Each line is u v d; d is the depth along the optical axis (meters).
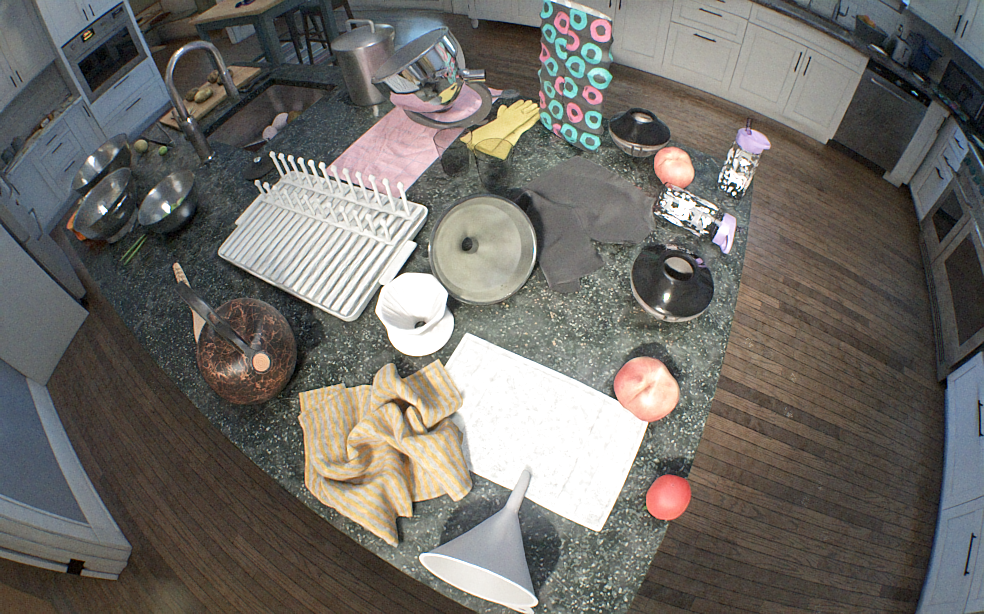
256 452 0.584
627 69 2.881
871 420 1.362
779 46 2.049
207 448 1.463
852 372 1.500
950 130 1.481
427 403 0.582
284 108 1.387
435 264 0.652
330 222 0.782
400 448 0.554
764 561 1.141
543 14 0.732
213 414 0.617
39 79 1.880
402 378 0.649
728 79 2.477
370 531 0.523
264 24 2.167
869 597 0.931
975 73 1.268
